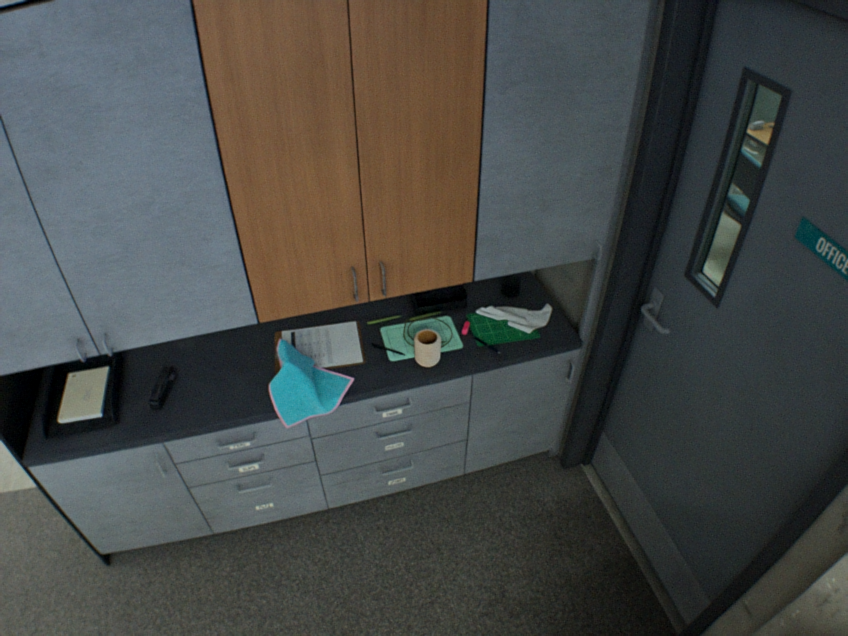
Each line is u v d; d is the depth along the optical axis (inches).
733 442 60.84
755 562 52.05
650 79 56.36
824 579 37.13
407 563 84.92
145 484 71.94
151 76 41.89
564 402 88.89
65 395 70.29
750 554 59.43
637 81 55.92
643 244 68.08
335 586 81.74
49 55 37.78
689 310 65.27
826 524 42.63
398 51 47.17
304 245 56.76
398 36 46.31
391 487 89.27
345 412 74.48
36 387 71.86
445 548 86.93
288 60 44.83
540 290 89.51
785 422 52.27
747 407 57.79
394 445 82.25
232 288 57.24
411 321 83.83
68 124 41.75
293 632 75.78
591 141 59.14
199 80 43.47
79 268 50.12
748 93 49.62
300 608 78.76
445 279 65.26
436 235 60.97
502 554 85.96
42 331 52.78
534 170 59.40
